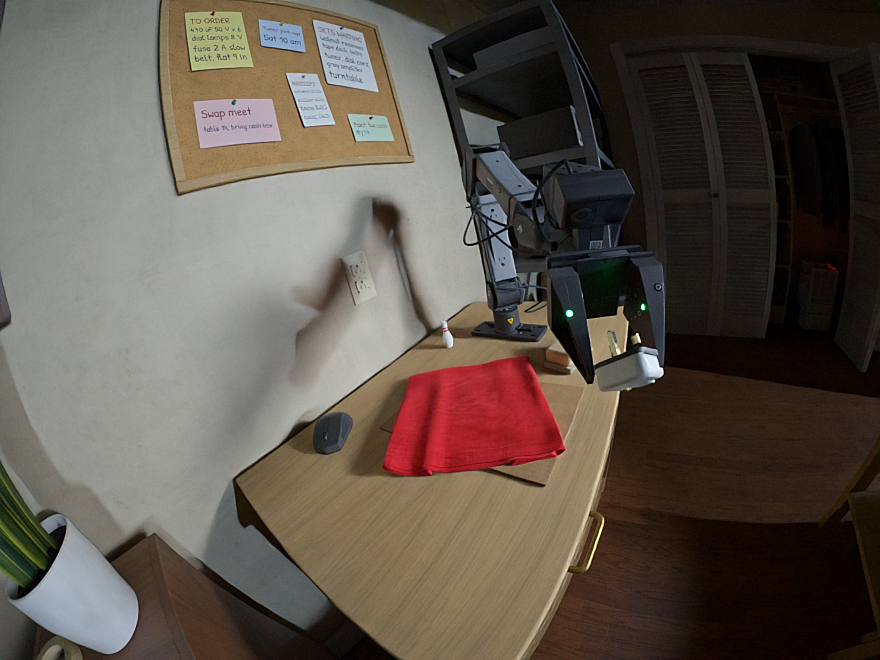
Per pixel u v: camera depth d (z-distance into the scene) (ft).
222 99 1.216
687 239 4.881
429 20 2.619
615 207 0.725
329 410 1.959
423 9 2.516
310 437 1.703
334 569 0.867
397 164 2.426
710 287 4.873
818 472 1.416
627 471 3.335
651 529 2.442
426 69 2.641
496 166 1.541
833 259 3.112
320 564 0.892
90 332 0.883
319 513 1.140
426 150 2.718
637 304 0.771
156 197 1.089
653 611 1.568
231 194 1.415
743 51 1.983
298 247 1.794
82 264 0.826
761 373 3.573
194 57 0.983
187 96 1.051
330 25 1.631
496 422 1.413
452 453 1.311
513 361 1.885
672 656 0.994
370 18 1.961
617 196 0.682
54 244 0.682
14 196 0.417
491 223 1.949
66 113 0.529
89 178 0.772
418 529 0.991
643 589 1.850
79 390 0.823
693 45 2.655
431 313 2.892
